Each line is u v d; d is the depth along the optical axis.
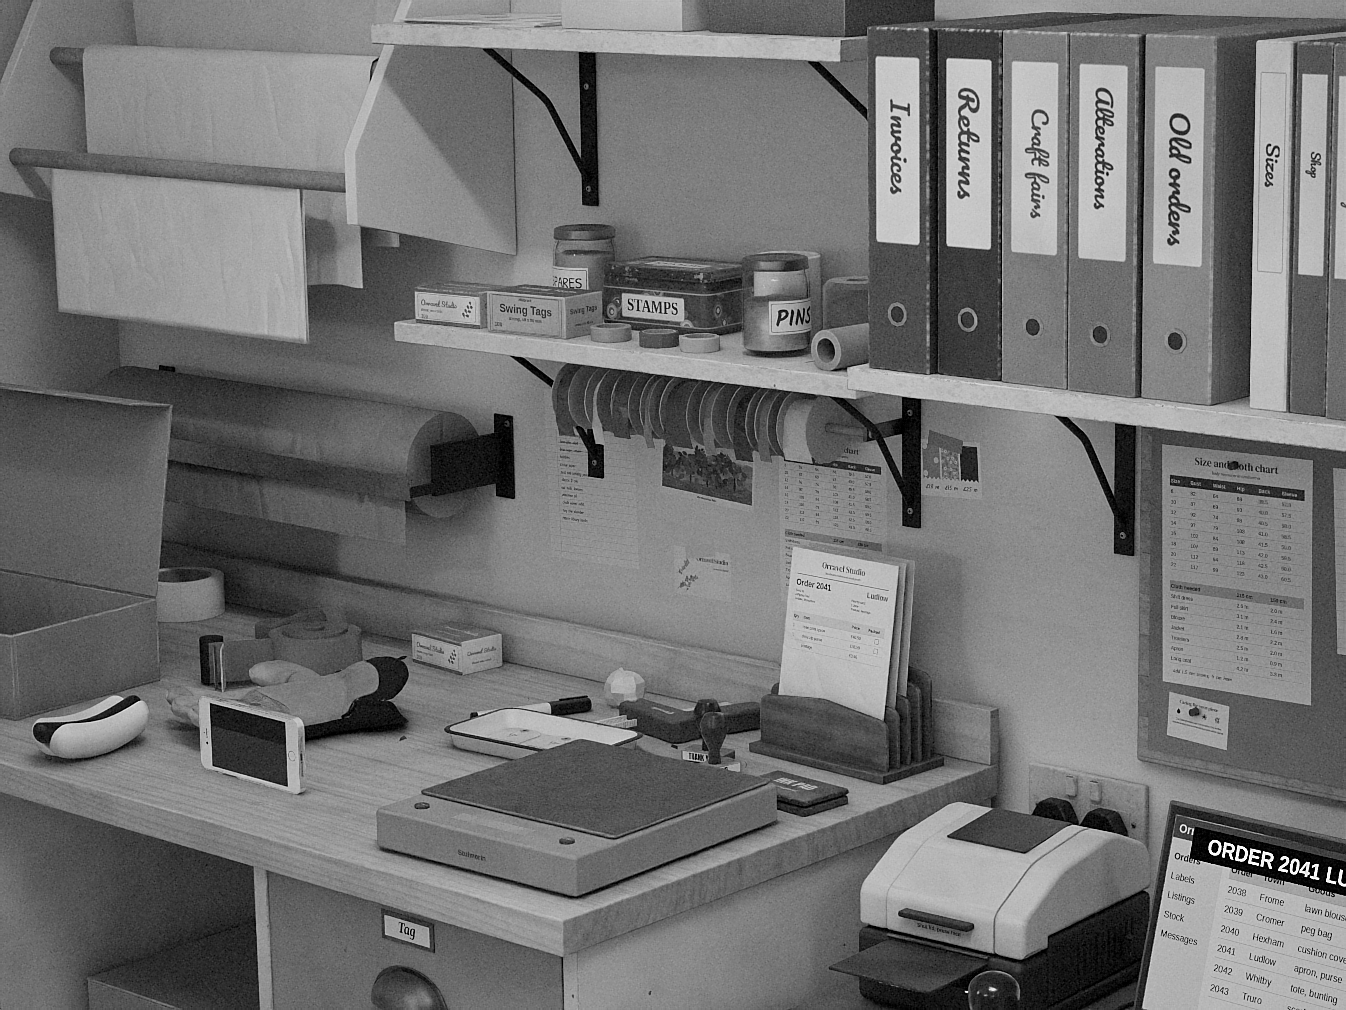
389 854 3.138
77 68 4.116
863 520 3.513
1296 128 2.745
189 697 3.533
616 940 3.011
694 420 3.540
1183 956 3.016
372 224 3.627
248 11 3.913
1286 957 2.942
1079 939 3.121
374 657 3.906
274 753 3.355
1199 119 2.794
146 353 4.295
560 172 3.736
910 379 3.030
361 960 3.181
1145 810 3.315
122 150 4.002
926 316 3.015
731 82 3.541
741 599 3.652
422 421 3.791
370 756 3.479
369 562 4.064
